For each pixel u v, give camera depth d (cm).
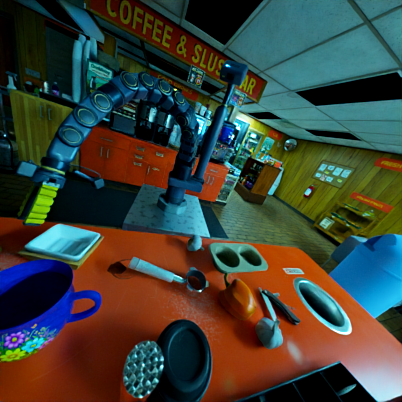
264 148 541.7
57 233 37.0
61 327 21.8
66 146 29.6
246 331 34.6
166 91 45.3
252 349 31.8
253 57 180.0
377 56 117.9
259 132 507.1
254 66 196.5
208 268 47.6
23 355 18.6
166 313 32.4
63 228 37.7
